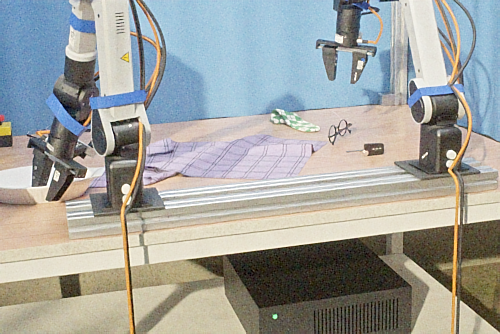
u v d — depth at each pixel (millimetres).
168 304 2284
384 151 1945
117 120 1427
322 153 1948
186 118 2364
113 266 1460
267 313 1935
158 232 1455
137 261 1469
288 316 1951
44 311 2270
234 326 2138
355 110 2424
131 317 1427
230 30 2334
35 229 1492
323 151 1967
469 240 3031
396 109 2416
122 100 1424
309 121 2300
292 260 2208
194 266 2799
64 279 2702
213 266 2816
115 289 2753
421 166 1622
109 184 1432
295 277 2096
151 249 1470
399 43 2423
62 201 1653
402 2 1640
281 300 1964
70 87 1536
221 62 2357
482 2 2010
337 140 2069
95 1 1386
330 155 1928
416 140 2039
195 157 1890
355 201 1550
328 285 2039
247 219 1503
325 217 1530
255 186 1567
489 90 2035
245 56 2361
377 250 2951
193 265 2798
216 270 2823
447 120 1588
